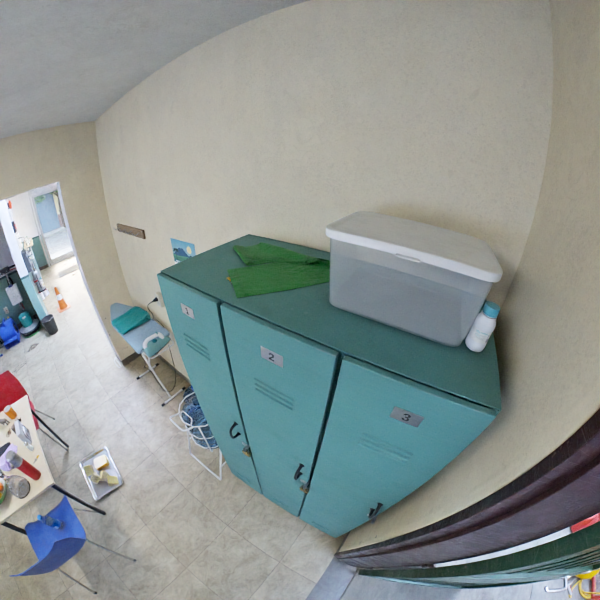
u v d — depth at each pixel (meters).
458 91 0.408
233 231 1.086
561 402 0.194
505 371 0.422
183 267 0.746
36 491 0.698
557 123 0.269
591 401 0.136
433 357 0.409
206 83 0.799
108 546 0.941
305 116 0.677
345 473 0.609
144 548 1.014
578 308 0.213
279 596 0.844
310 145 0.718
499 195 0.470
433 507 0.425
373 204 0.697
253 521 1.328
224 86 0.766
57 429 1.683
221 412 0.927
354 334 0.476
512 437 0.282
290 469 0.826
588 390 0.148
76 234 1.772
